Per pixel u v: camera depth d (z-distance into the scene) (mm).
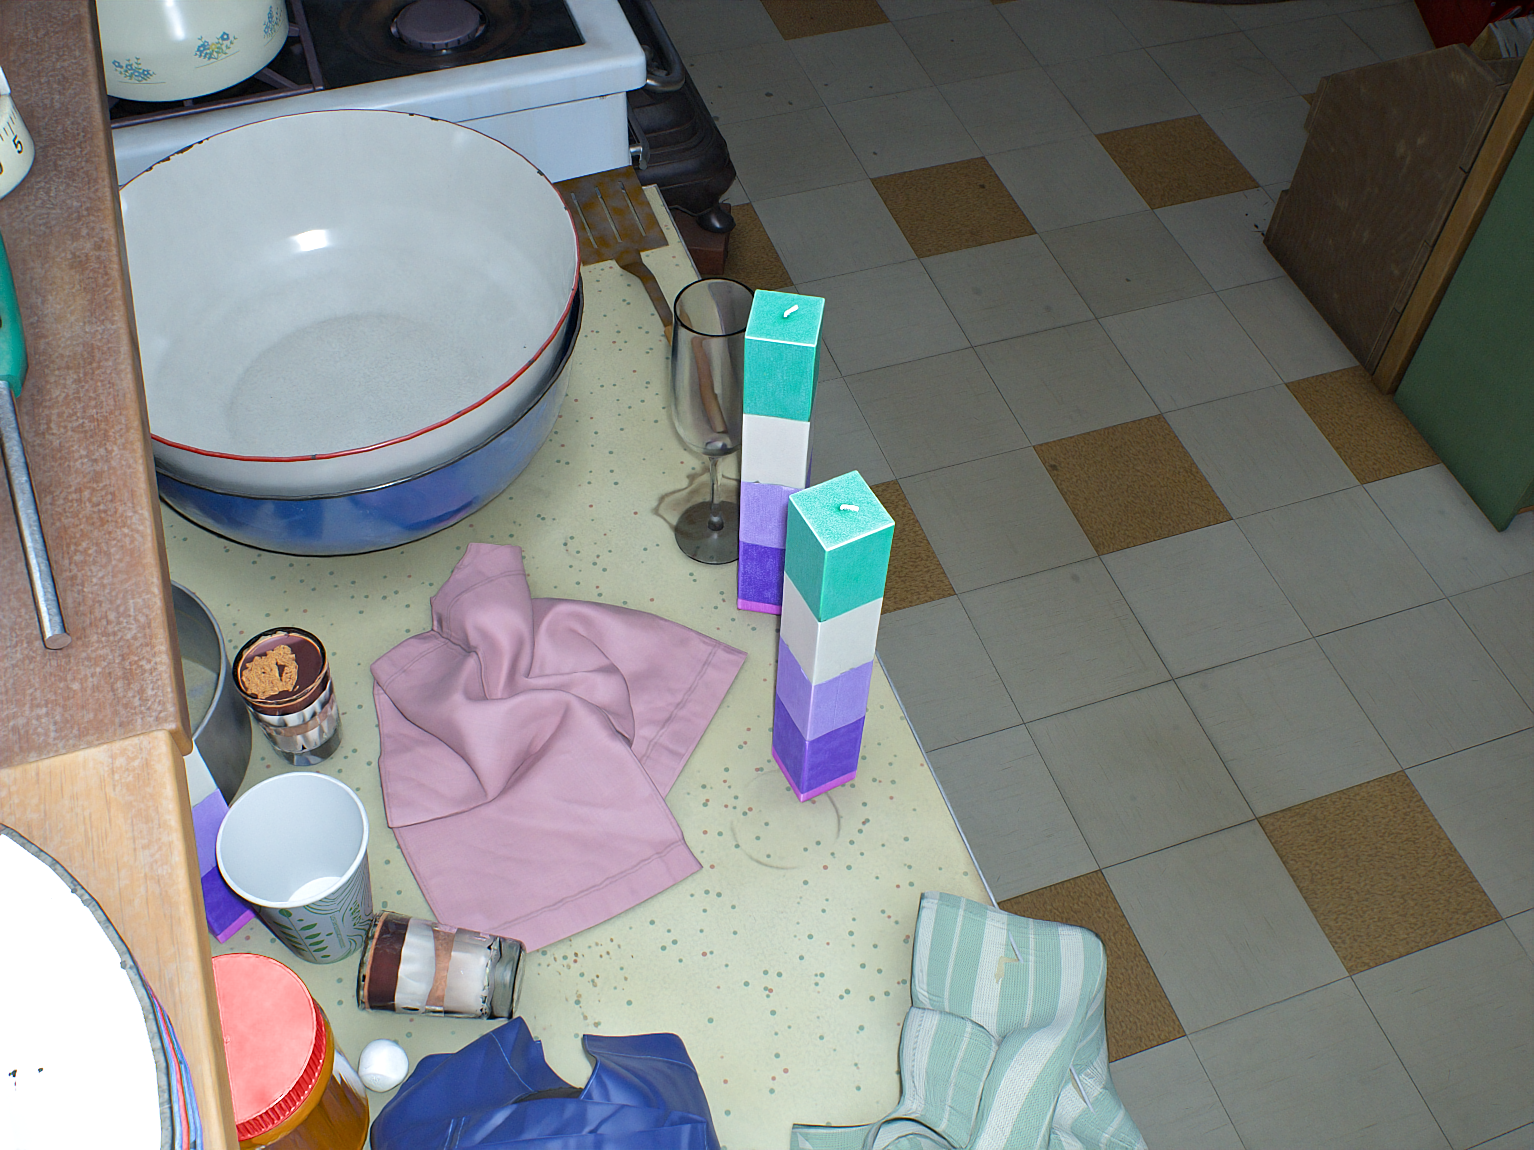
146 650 529
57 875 363
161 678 522
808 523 759
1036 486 2313
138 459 583
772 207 2696
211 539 1066
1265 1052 1782
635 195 1293
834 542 752
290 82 1367
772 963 887
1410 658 2137
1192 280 2612
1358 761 2031
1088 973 866
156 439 903
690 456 1126
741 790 956
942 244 2649
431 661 988
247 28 1318
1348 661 2131
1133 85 2957
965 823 1958
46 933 356
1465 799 1999
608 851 924
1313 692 2097
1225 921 1883
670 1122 743
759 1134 826
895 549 2230
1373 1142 1720
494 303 1135
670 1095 754
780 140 2815
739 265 2600
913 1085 770
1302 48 3057
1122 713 2067
